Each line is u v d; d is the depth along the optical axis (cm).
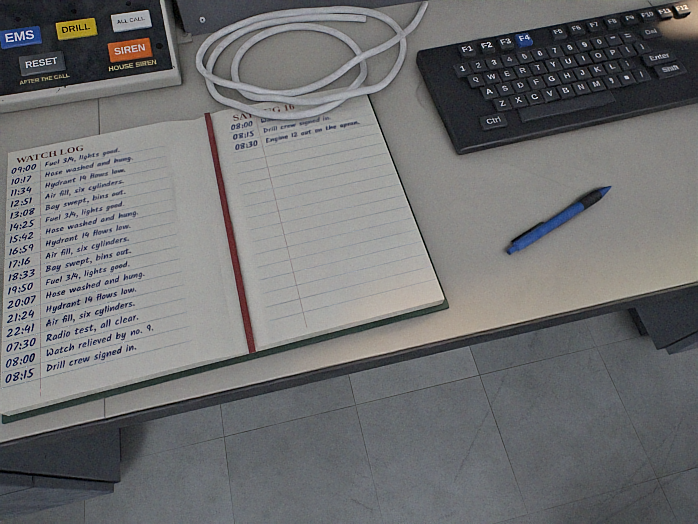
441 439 113.5
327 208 49.2
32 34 55.5
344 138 53.0
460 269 48.2
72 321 43.8
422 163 53.7
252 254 46.8
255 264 46.3
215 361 43.3
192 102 57.1
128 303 44.5
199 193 50.2
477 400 117.4
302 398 117.2
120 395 42.6
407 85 58.7
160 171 50.8
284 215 48.7
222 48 60.3
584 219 50.9
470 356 122.1
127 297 44.8
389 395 117.7
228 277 46.2
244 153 51.9
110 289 45.1
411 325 45.7
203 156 52.4
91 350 42.5
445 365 121.0
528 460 111.8
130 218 48.4
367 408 116.3
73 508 106.5
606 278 48.0
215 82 56.8
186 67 59.5
